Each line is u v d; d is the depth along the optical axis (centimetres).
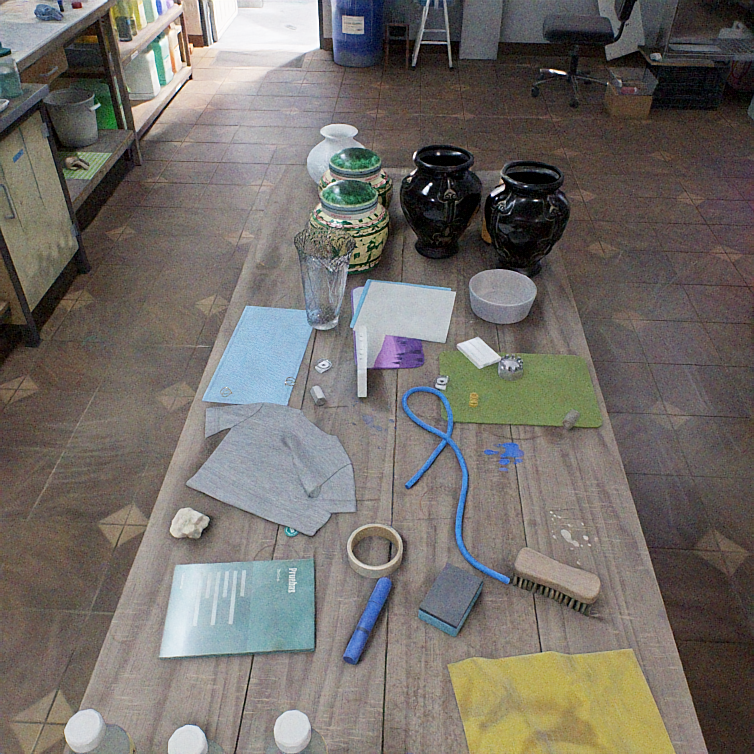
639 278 317.7
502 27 566.3
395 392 140.5
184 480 122.2
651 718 91.6
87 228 348.0
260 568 107.7
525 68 552.8
